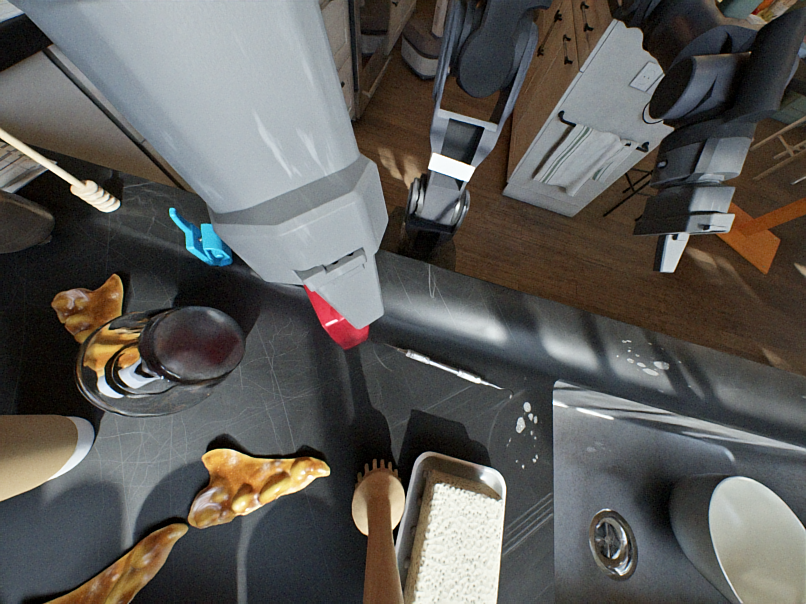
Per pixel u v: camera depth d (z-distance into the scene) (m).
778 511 0.428
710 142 0.293
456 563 0.163
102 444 0.182
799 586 0.395
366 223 0.072
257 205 0.065
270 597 0.169
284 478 0.188
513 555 0.202
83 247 0.232
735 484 0.458
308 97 0.057
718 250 1.918
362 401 0.226
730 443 0.482
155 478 0.181
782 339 1.668
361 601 0.176
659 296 1.609
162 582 0.162
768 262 1.956
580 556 0.426
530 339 0.282
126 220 0.249
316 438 0.208
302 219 0.060
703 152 0.298
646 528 0.462
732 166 0.294
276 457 0.198
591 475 0.479
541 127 1.275
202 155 0.053
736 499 0.468
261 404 0.210
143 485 0.178
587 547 0.435
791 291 1.890
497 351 0.269
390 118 1.797
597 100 1.111
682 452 0.529
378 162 1.604
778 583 0.408
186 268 0.242
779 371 0.334
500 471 0.224
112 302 0.216
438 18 1.747
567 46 1.238
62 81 0.387
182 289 0.234
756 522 0.450
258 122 0.054
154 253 0.242
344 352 0.239
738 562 0.443
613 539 0.469
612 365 0.289
